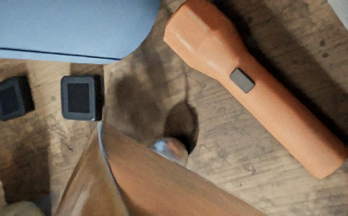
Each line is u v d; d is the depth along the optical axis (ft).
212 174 1.157
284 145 0.948
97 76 1.328
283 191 1.052
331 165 0.877
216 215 0.206
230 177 1.128
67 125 1.448
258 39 1.051
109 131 0.281
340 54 0.951
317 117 0.991
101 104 1.355
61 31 0.903
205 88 1.144
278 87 0.933
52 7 0.816
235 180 1.121
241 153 1.104
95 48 1.090
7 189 1.662
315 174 0.915
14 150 1.616
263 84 0.929
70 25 0.907
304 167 1.018
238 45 0.958
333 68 0.962
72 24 0.909
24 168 1.593
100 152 0.205
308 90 0.996
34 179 1.568
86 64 1.374
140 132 1.277
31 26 0.816
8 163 1.644
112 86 1.323
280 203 1.059
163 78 1.213
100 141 0.225
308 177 1.015
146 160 0.249
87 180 0.198
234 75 0.936
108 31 1.046
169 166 0.281
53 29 0.876
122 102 1.305
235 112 1.102
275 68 1.034
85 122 1.400
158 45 1.214
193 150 1.183
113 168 0.176
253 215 0.284
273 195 1.067
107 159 0.186
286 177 1.045
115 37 1.099
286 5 1.006
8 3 0.718
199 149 1.172
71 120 1.435
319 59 0.977
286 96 0.924
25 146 1.578
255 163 1.085
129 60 1.275
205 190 0.270
